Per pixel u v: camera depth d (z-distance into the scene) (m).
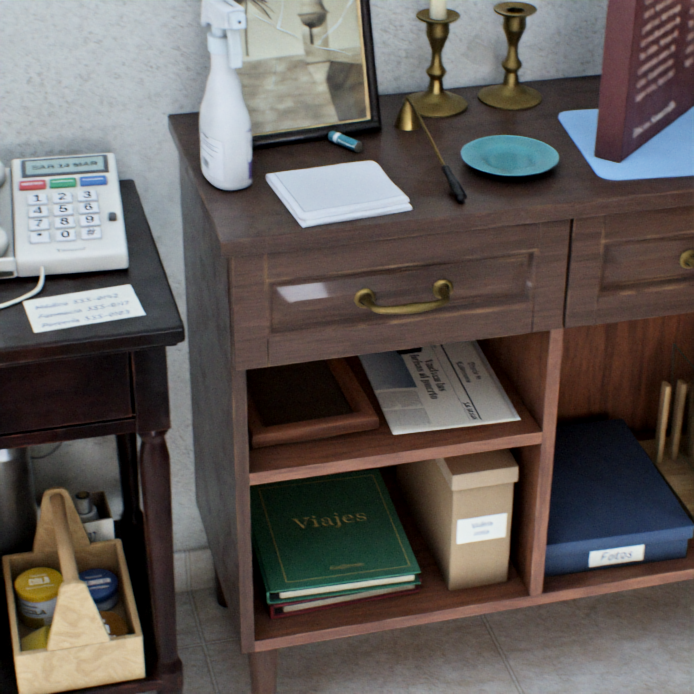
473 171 1.982
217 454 2.154
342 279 1.904
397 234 1.870
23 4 2.030
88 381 1.842
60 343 1.785
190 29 2.101
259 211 1.884
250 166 1.925
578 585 2.264
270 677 2.221
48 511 2.174
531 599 2.248
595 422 2.512
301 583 2.195
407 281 1.923
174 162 2.187
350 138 2.030
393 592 2.244
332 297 1.905
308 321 1.921
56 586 2.148
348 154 2.024
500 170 1.953
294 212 1.876
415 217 1.872
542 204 1.903
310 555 2.247
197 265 2.116
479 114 2.137
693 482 2.457
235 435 1.989
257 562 2.239
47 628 2.135
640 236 1.971
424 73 2.215
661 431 2.471
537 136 2.075
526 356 2.132
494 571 2.255
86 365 1.832
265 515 2.326
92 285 1.895
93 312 1.838
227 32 1.830
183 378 2.359
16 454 2.173
